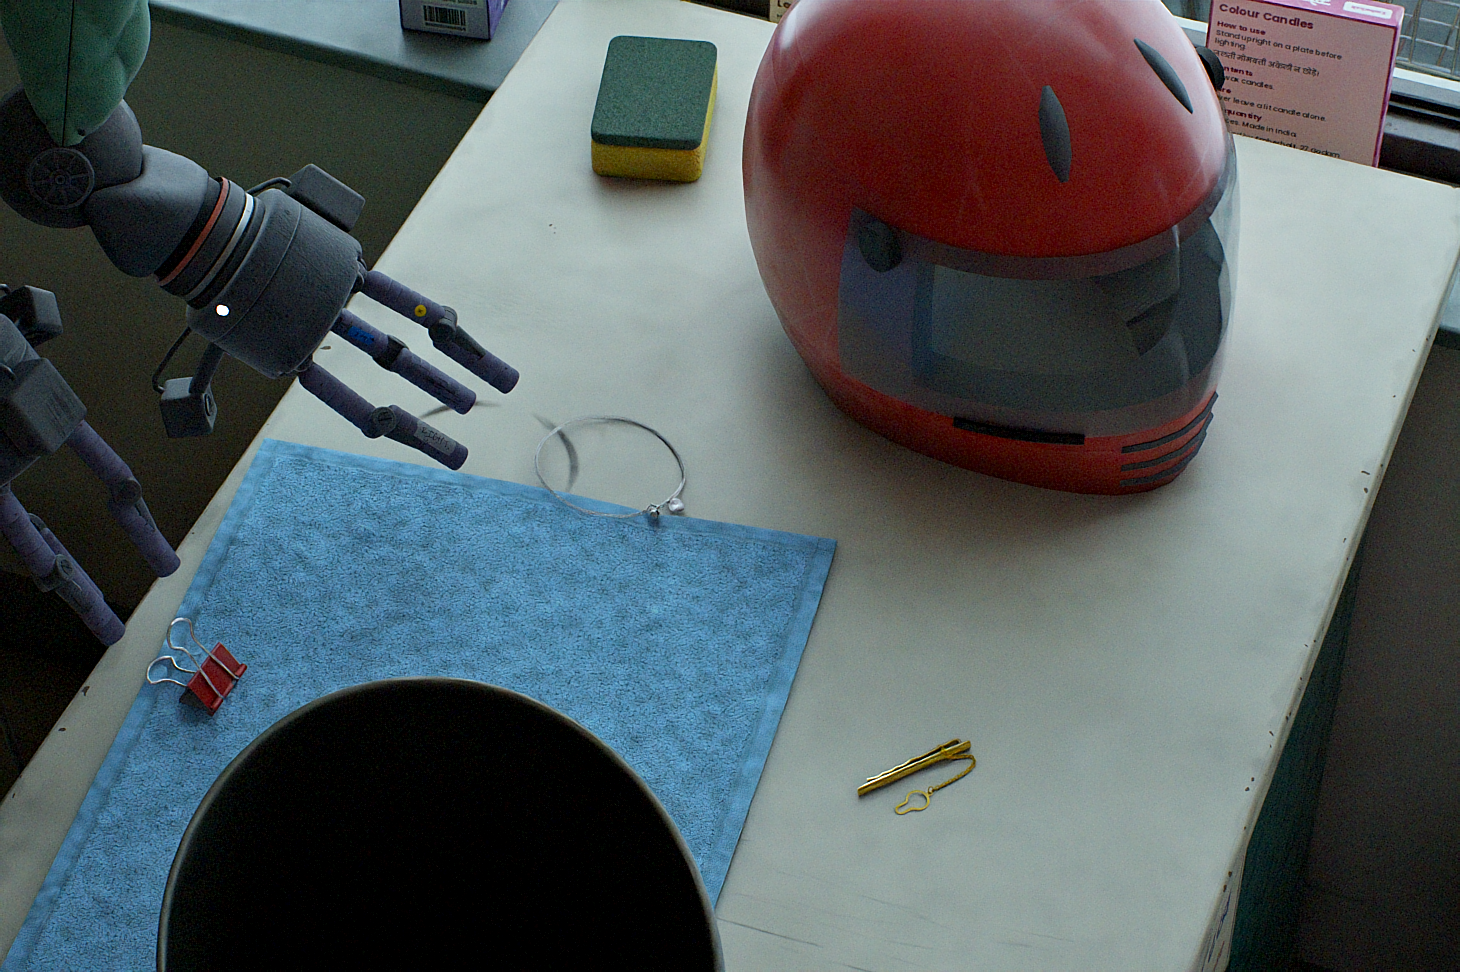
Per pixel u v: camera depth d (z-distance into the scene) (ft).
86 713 5.802
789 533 6.077
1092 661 5.889
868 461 6.222
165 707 5.793
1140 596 5.994
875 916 5.510
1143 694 5.838
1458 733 7.912
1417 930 8.413
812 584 5.993
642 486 6.176
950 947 5.468
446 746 4.572
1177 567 6.042
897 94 5.821
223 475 8.931
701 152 6.724
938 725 5.789
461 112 7.758
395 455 6.229
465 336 5.916
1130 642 5.920
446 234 6.647
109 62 5.562
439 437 5.948
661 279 6.559
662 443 6.252
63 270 8.622
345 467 6.187
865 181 5.865
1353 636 7.828
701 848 5.585
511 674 5.846
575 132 6.860
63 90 5.554
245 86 7.954
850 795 5.683
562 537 6.069
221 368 8.651
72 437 5.608
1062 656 5.897
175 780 5.683
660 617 5.938
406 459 6.222
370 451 6.236
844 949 5.465
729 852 5.580
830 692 5.839
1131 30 5.861
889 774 5.691
